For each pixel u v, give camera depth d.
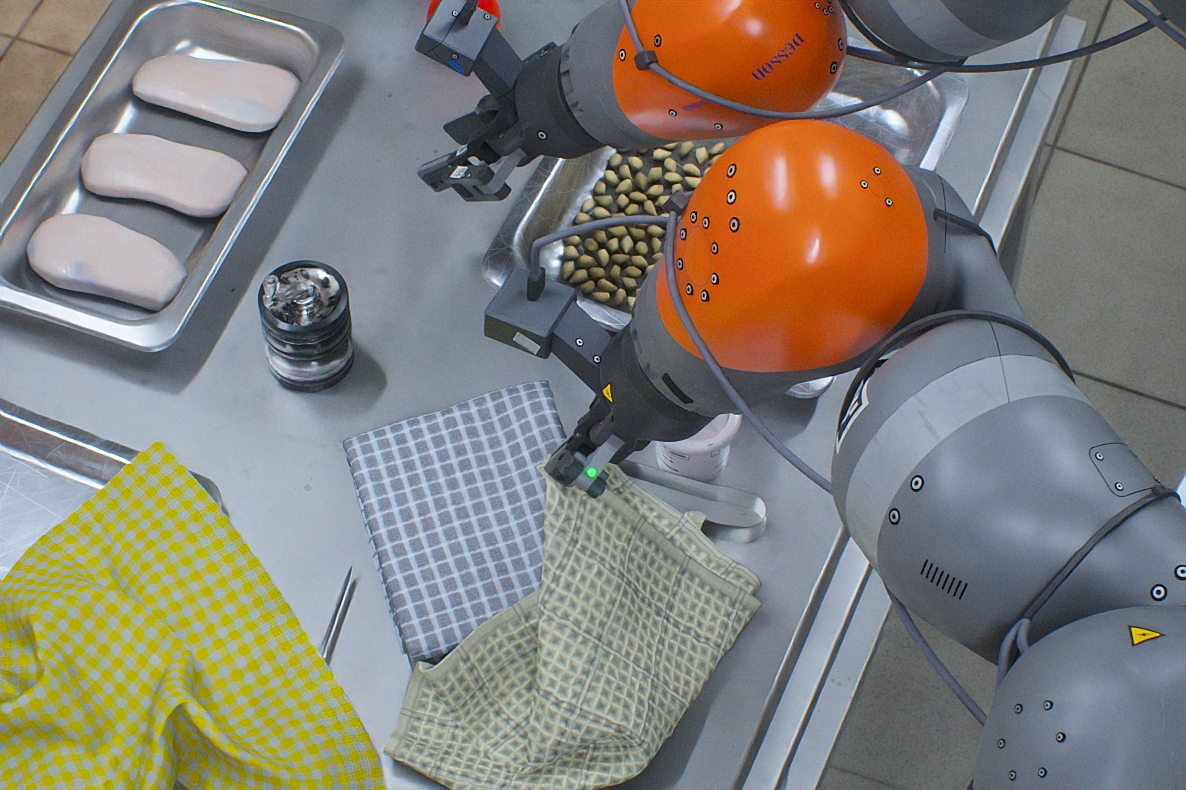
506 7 2.214
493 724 1.832
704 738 1.839
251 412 1.989
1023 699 1.215
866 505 1.380
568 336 1.672
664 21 1.767
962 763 2.781
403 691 1.859
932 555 1.343
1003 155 2.147
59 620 1.846
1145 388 3.045
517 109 1.916
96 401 1.995
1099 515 1.328
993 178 2.130
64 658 1.829
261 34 2.161
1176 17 1.508
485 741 1.827
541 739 1.789
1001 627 1.347
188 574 1.890
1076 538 1.325
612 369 1.651
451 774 1.805
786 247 1.459
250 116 2.128
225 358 2.017
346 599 1.901
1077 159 3.233
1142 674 1.192
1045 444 1.340
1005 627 1.346
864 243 1.464
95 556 1.917
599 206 2.095
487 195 1.941
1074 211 3.188
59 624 1.845
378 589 1.905
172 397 1.997
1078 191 3.205
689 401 1.597
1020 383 1.365
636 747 1.793
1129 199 3.199
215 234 2.031
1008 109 2.153
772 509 1.942
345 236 2.081
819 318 1.480
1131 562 1.323
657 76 1.785
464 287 2.053
